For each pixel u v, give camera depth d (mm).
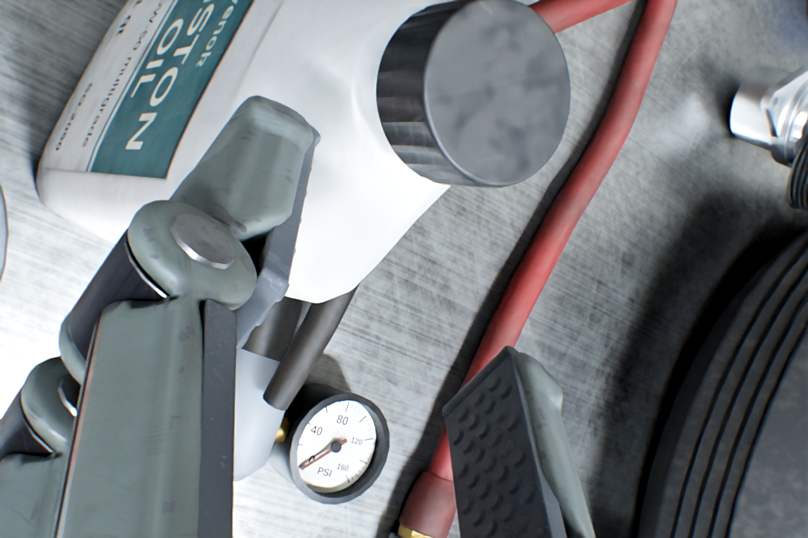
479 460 157
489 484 151
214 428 82
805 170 553
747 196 615
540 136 209
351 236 236
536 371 166
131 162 270
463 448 162
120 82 315
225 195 115
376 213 230
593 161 512
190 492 74
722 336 544
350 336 457
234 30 251
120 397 84
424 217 472
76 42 368
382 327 466
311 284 249
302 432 411
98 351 91
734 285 617
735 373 523
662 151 563
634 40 529
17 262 366
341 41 216
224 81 241
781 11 616
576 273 534
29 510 99
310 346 380
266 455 404
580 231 532
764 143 571
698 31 570
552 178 516
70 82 369
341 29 218
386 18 214
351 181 221
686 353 597
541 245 499
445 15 195
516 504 142
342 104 213
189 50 273
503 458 152
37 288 372
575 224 508
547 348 529
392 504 482
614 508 578
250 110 138
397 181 222
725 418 515
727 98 592
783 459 486
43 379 108
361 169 219
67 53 367
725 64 588
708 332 608
